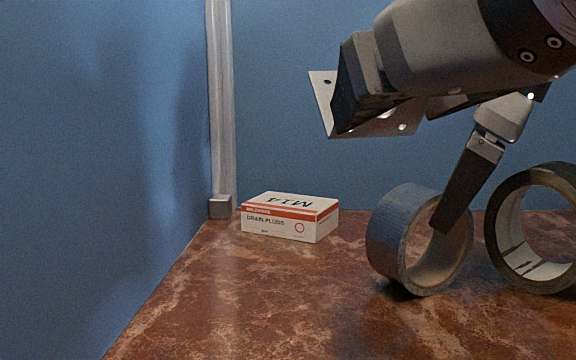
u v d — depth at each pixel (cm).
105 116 41.5
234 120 76.5
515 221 48.3
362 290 48.9
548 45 17.0
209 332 43.9
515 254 46.4
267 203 67.3
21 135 30.3
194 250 63.1
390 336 40.1
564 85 61.5
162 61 55.0
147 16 50.6
